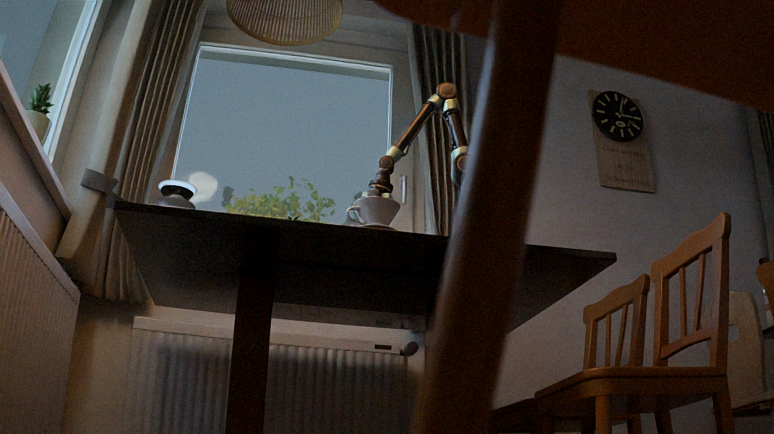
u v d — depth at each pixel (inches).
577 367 99.42
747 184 122.83
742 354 85.57
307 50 119.18
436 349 9.70
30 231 56.51
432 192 103.71
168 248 62.96
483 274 9.76
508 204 10.04
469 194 10.36
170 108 97.90
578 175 114.23
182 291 76.03
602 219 111.53
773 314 77.74
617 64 15.85
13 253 52.95
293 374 86.57
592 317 95.19
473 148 10.69
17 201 61.96
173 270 69.06
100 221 83.34
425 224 110.16
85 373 84.14
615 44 15.14
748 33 14.24
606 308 92.17
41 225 70.44
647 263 109.85
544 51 10.96
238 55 124.54
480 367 9.37
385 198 63.16
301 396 85.56
